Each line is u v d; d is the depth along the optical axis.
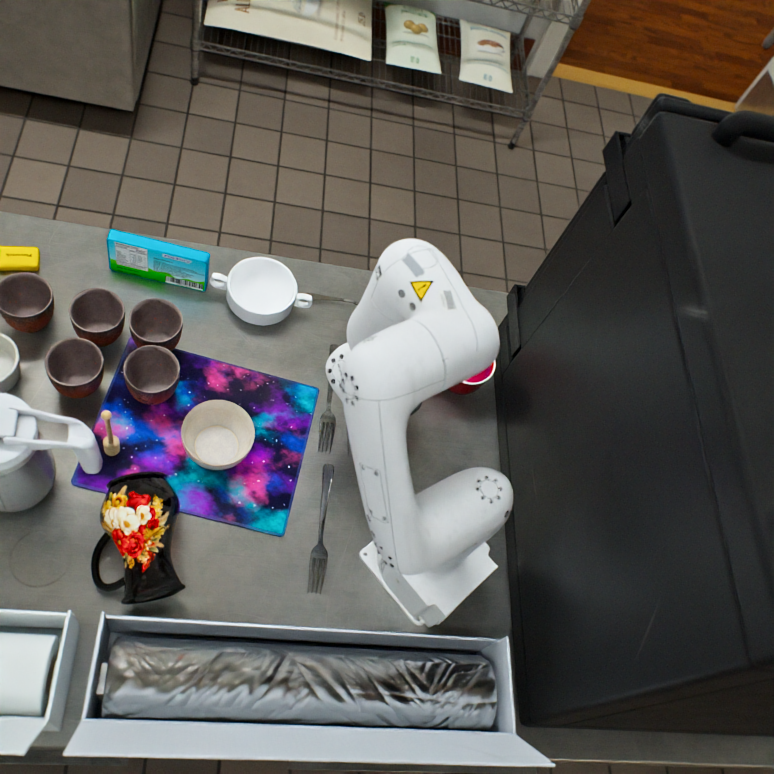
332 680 0.887
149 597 0.969
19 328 1.066
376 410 0.718
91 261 1.186
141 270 1.178
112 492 0.946
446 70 3.013
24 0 2.024
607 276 0.909
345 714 0.887
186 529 1.027
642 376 0.807
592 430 0.899
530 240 2.688
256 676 0.869
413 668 0.921
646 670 0.737
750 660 0.606
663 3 3.634
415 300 0.772
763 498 0.627
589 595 0.860
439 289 0.765
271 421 1.128
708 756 1.056
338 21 2.583
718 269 0.744
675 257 0.774
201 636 0.964
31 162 2.328
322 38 2.553
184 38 2.740
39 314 1.050
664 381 0.766
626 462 0.818
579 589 0.884
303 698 0.874
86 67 2.203
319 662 0.898
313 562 1.048
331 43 2.563
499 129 2.925
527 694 0.987
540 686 0.951
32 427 0.868
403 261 0.780
